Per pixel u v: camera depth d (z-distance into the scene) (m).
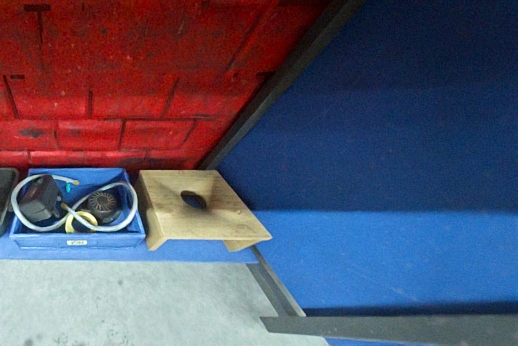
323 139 0.401
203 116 0.607
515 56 0.224
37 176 0.602
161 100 0.564
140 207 0.601
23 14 0.415
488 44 0.239
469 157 0.250
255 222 0.454
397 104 0.308
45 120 0.642
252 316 0.523
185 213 0.477
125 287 0.582
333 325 0.358
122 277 0.604
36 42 0.452
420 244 0.286
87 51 0.463
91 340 0.490
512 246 0.225
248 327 0.505
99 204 0.591
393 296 0.310
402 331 0.282
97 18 0.414
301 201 0.440
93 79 0.525
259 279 0.510
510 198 0.226
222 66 0.486
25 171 0.855
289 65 0.437
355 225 0.353
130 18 0.413
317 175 0.411
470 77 0.250
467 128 0.252
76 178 0.665
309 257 0.424
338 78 0.378
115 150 0.747
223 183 0.555
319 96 0.408
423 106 0.284
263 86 0.533
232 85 0.525
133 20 0.416
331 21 0.364
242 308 0.537
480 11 0.244
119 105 0.579
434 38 0.276
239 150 0.612
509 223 0.227
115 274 0.611
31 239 0.474
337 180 0.379
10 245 0.550
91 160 0.787
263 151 0.532
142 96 0.556
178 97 0.557
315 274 0.413
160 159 0.773
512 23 0.226
